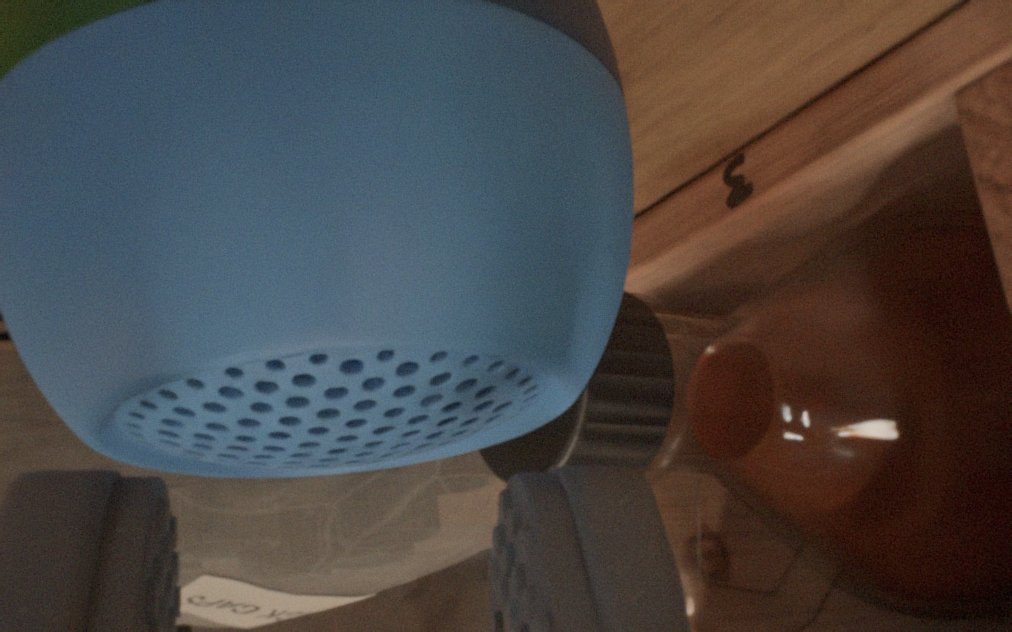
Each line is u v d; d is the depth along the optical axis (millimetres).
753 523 257
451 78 104
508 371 118
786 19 184
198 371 105
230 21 101
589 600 87
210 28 101
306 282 101
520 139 108
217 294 101
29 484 90
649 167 226
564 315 114
